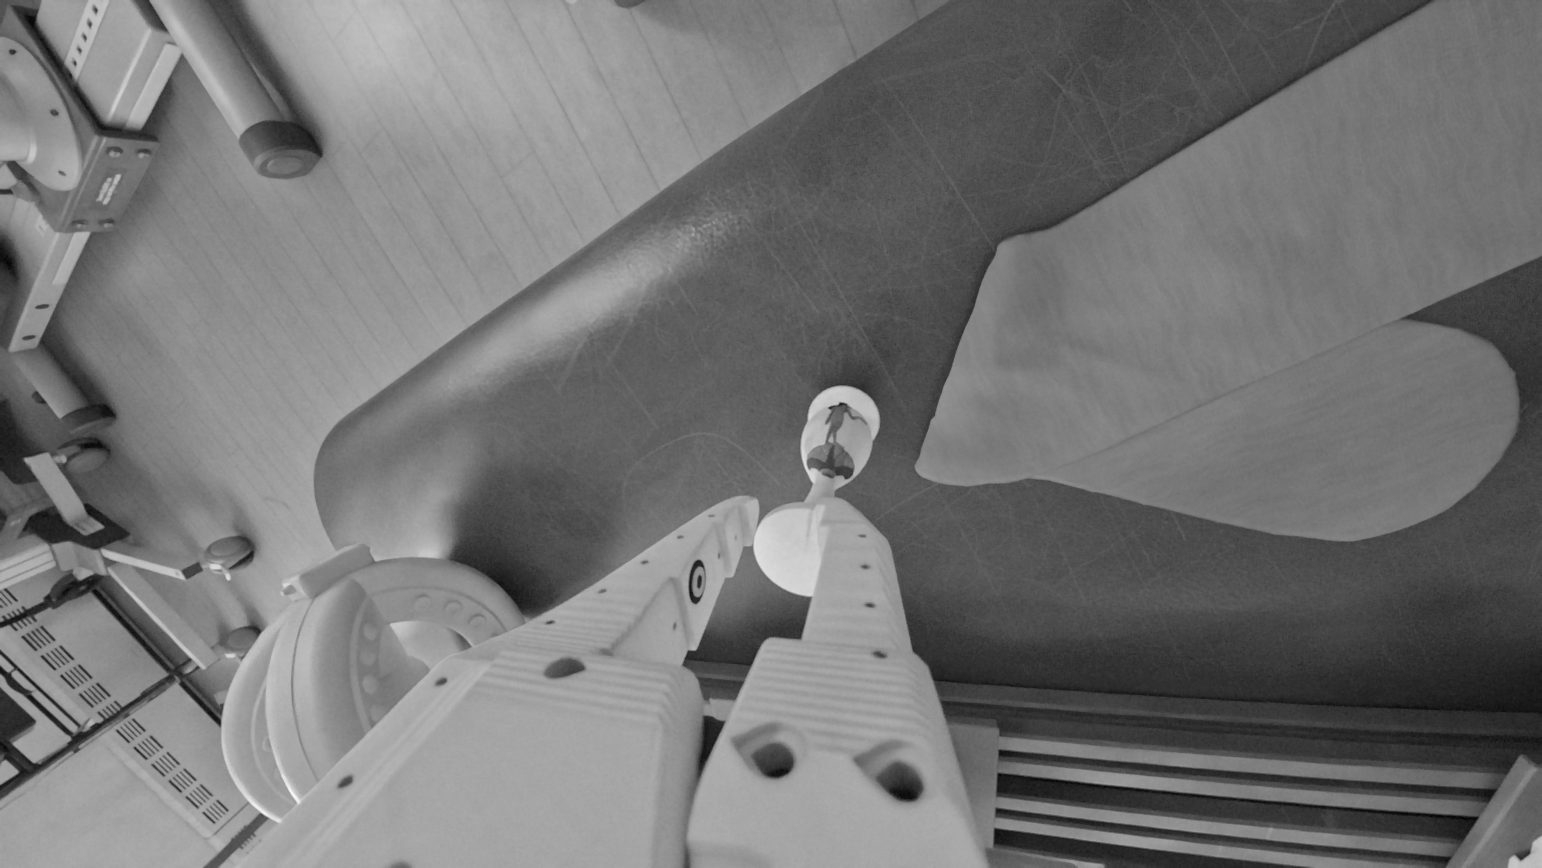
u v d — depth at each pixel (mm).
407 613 272
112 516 1598
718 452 246
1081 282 171
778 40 584
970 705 249
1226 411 176
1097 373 182
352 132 783
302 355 1021
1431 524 173
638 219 227
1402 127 134
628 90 650
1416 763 181
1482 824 179
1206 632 215
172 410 1240
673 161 671
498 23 659
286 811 237
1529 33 119
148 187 954
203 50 703
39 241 968
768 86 606
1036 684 252
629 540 285
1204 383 172
